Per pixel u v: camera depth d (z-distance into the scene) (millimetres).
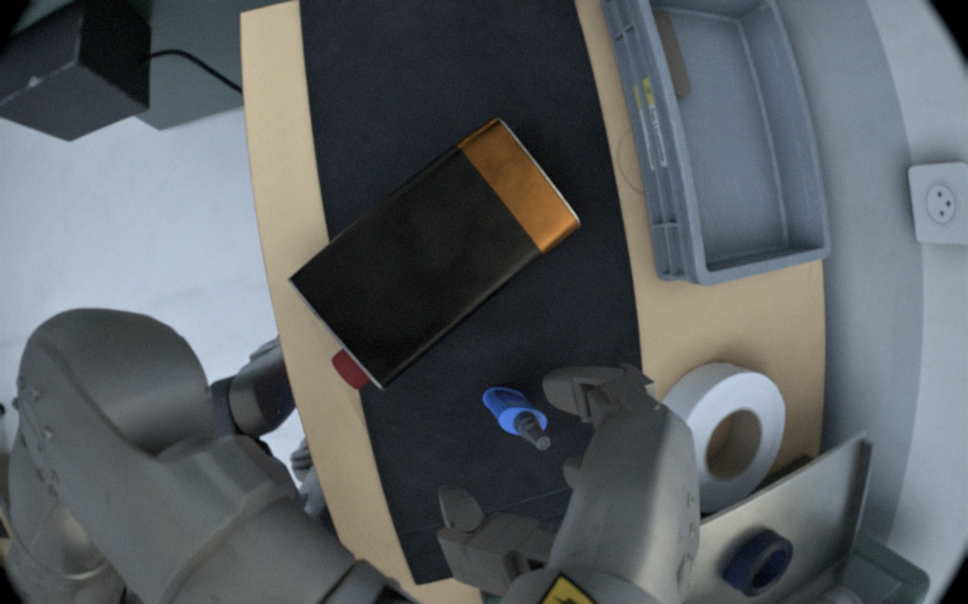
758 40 415
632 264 444
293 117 368
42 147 992
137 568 88
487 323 413
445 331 347
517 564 163
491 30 391
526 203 347
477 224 342
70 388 97
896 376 419
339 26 363
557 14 401
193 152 1129
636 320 448
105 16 399
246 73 353
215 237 1172
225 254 1183
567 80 410
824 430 556
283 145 369
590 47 414
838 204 477
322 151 375
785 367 504
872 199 419
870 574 336
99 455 91
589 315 437
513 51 397
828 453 350
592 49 414
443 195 335
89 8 353
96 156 1053
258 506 110
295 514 122
